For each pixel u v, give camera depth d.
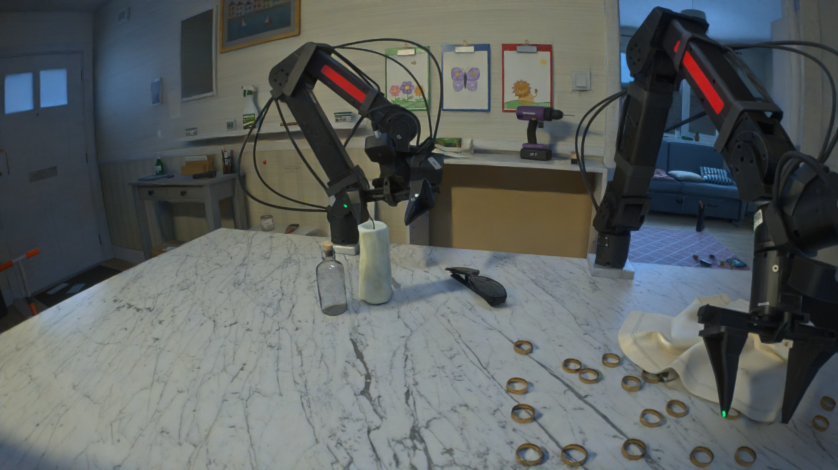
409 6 1.695
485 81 1.698
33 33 1.843
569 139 1.672
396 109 0.717
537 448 0.304
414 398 0.384
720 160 4.391
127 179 2.706
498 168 1.784
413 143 1.891
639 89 0.501
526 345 0.471
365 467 0.294
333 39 1.854
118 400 0.330
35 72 1.980
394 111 0.723
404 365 0.439
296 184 2.171
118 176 2.746
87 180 2.732
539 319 0.532
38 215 2.254
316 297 0.606
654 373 0.375
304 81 0.710
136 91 2.410
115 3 2.262
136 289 0.609
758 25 2.863
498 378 0.412
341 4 1.783
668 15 0.391
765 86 3.980
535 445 0.306
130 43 2.310
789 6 1.111
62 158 2.434
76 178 2.610
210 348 0.454
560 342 0.473
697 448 0.268
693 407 0.326
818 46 0.256
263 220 2.049
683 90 4.602
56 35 2.074
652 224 3.932
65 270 2.556
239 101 2.134
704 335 0.303
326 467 0.291
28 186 2.127
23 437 0.232
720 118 0.340
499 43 1.634
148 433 0.296
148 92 2.367
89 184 2.759
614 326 0.499
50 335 0.424
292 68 0.683
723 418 0.300
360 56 1.842
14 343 0.381
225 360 0.432
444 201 1.909
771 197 0.307
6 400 0.269
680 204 4.160
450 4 1.638
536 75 1.621
